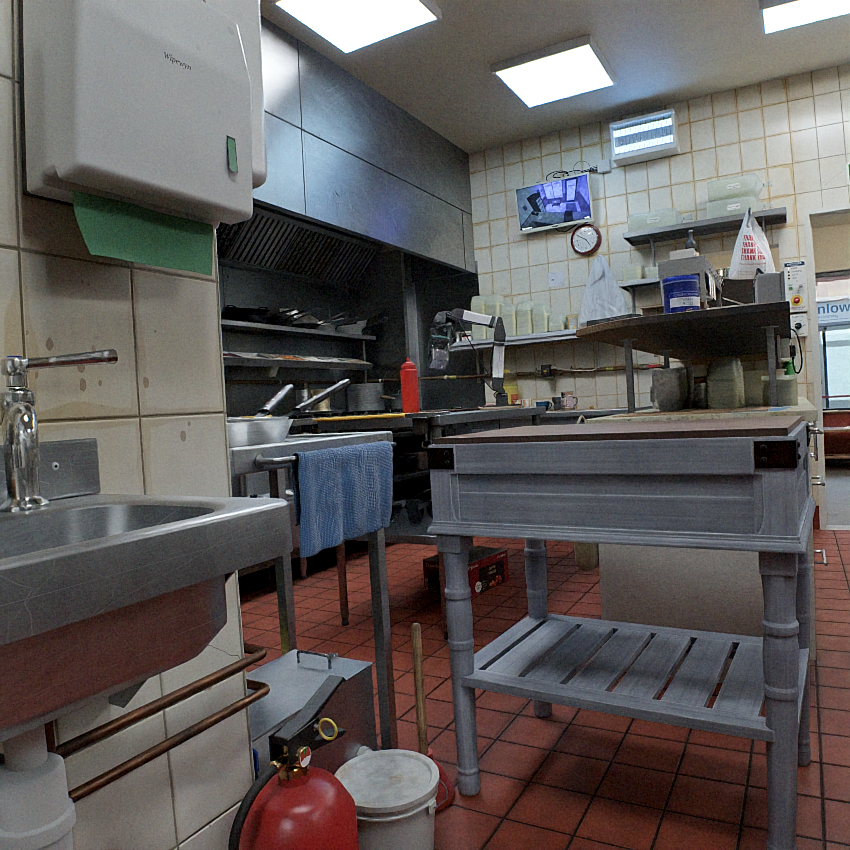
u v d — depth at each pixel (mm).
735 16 3400
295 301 5118
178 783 909
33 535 657
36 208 768
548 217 4836
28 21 727
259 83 1314
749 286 5901
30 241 761
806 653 1516
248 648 1051
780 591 1163
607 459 1317
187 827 917
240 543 584
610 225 4720
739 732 1211
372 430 4408
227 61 876
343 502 1366
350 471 1382
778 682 1169
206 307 998
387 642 1626
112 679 506
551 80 3968
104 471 837
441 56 3708
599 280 4728
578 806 1478
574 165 4757
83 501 735
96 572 461
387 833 1220
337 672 1582
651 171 4559
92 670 487
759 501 1174
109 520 711
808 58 3868
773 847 1188
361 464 1418
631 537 1291
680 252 3437
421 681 1540
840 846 1257
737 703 1300
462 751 1548
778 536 1152
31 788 533
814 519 4169
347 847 845
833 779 1489
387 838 1221
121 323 867
